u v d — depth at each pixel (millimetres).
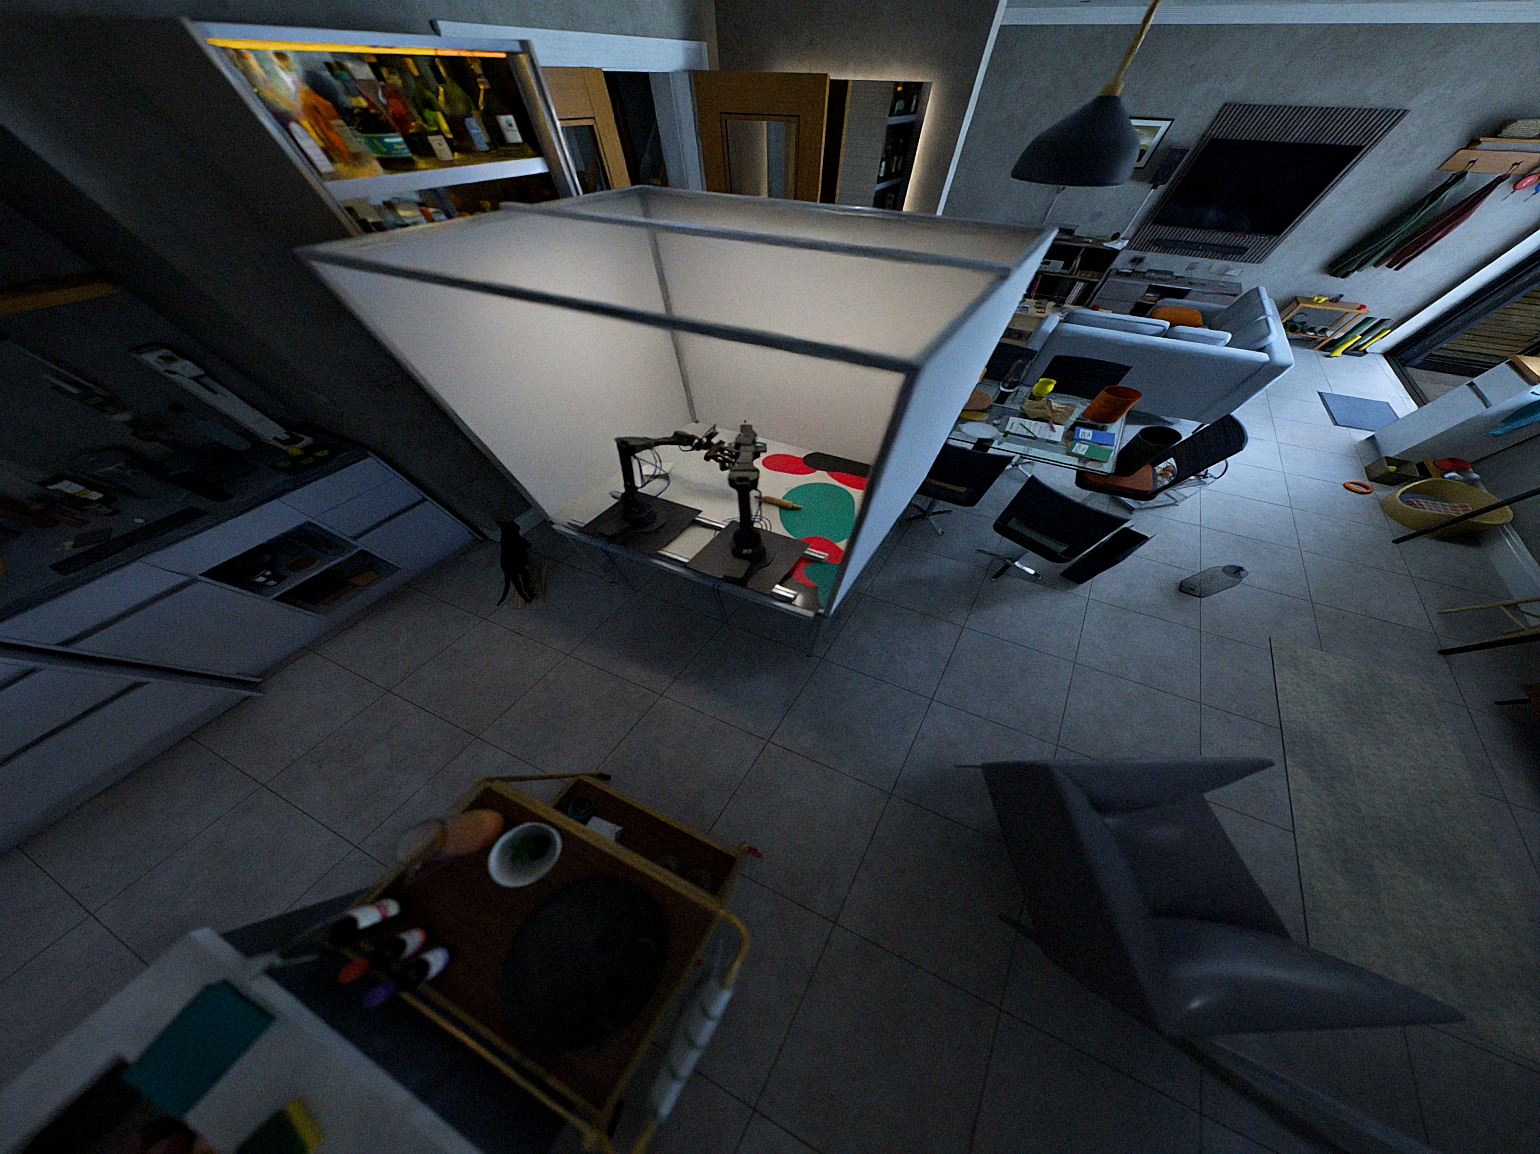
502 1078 775
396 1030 777
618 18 1684
